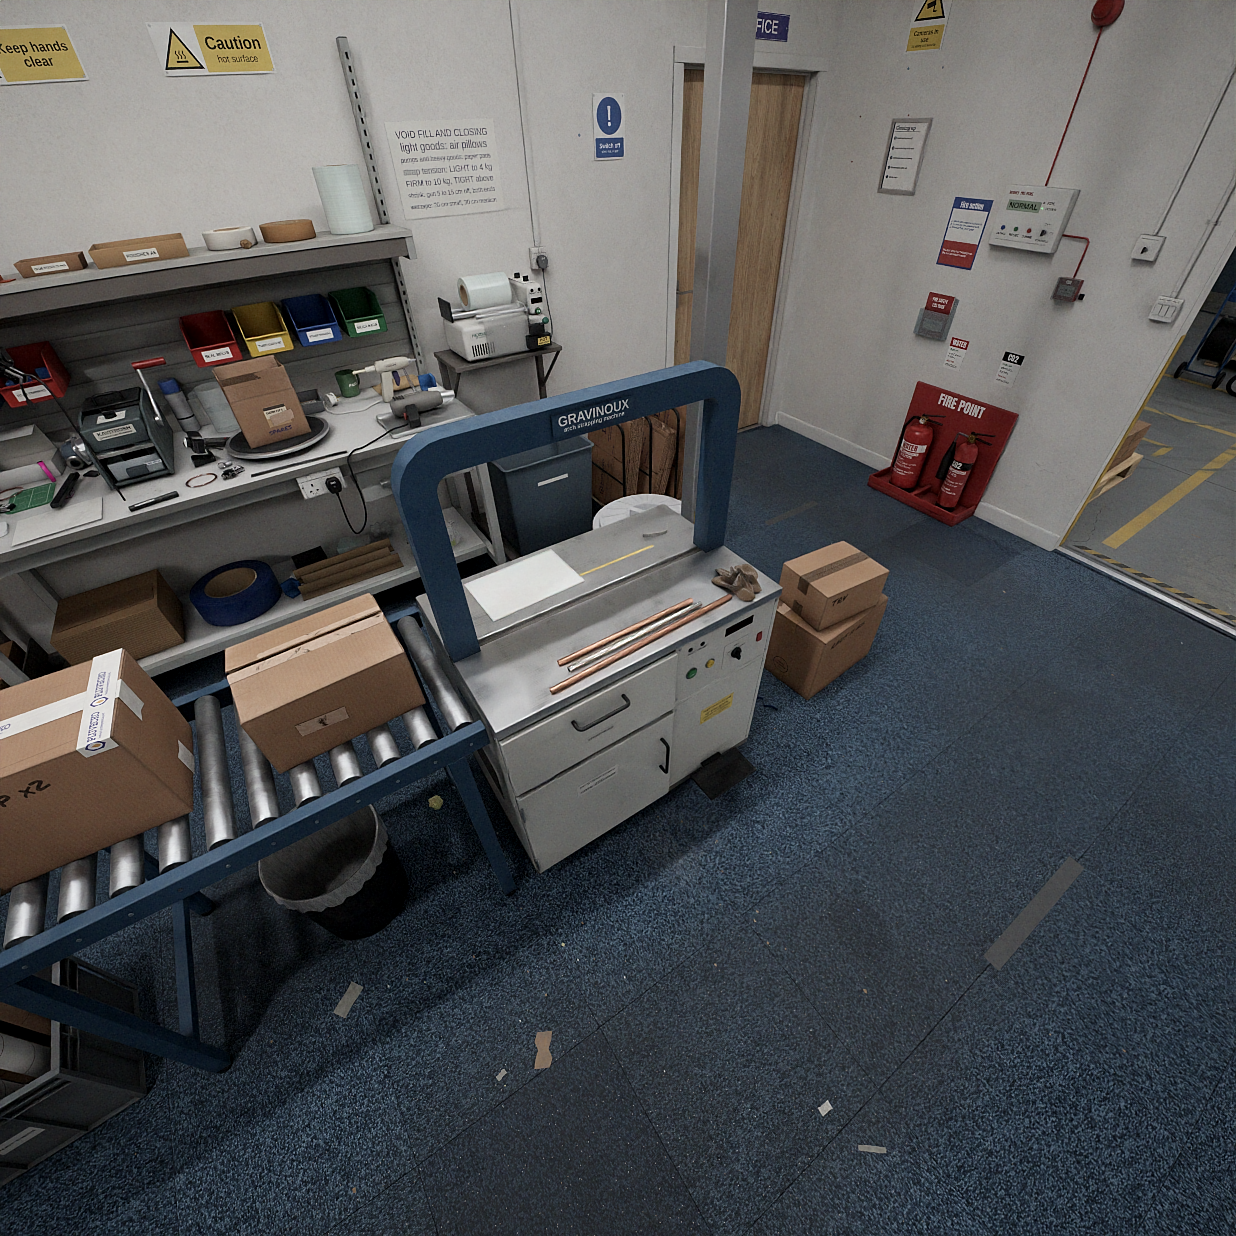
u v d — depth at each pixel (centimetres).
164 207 181.5
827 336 357.6
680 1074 133.6
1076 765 195.3
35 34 145.4
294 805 190.3
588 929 159.3
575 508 279.5
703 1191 117.6
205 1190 117.7
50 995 92.0
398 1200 117.0
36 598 222.0
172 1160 121.4
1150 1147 119.1
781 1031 139.7
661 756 162.6
